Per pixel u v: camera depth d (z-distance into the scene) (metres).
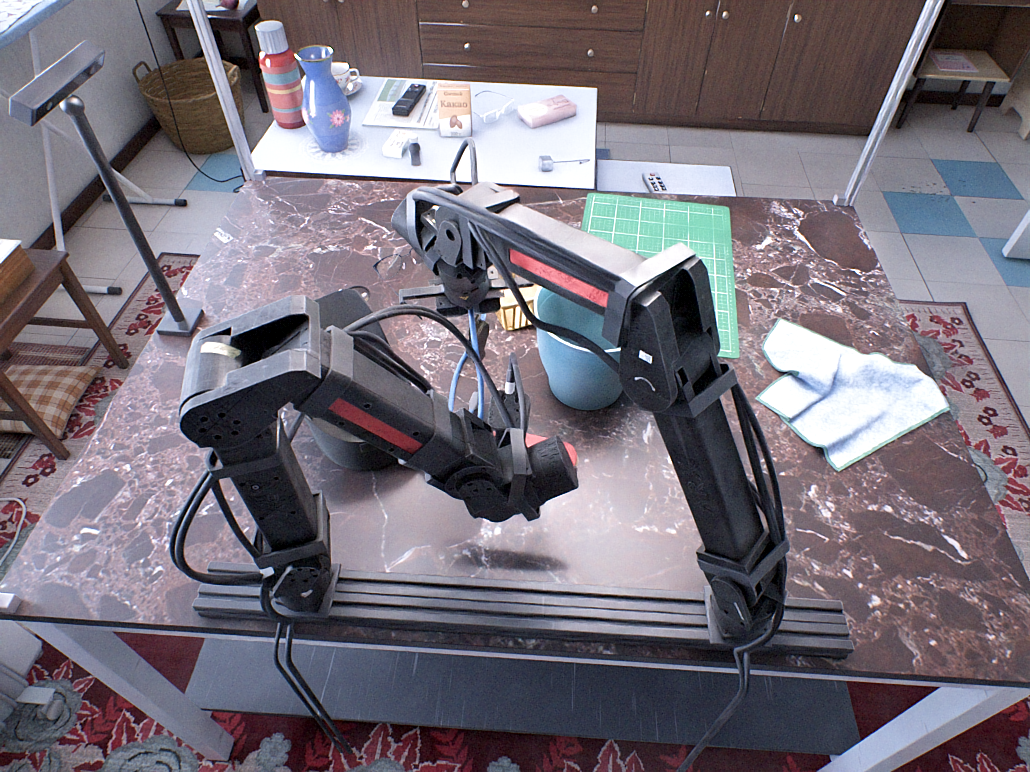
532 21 2.945
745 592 0.700
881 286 1.257
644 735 1.265
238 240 1.335
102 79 2.839
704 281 0.589
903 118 3.257
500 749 1.451
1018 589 0.861
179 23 3.080
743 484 0.673
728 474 0.655
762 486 0.672
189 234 2.677
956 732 0.972
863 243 1.346
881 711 1.508
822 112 3.125
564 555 0.887
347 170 1.708
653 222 1.383
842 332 1.174
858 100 3.069
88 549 0.887
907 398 1.065
